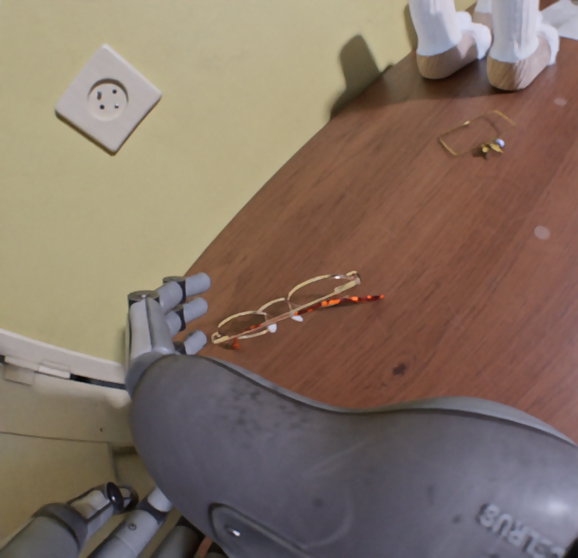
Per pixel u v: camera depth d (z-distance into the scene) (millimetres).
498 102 167
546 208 122
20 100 131
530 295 116
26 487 168
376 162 225
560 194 117
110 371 373
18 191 173
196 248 334
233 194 313
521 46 122
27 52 112
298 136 302
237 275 271
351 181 233
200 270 316
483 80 184
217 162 276
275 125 279
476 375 120
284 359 199
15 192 172
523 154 141
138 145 220
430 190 182
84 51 138
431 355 141
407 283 168
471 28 174
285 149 306
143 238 286
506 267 130
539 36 123
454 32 173
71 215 221
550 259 113
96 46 140
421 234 174
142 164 234
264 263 255
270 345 212
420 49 200
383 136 233
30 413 237
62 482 207
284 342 206
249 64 218
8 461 171
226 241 308
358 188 225
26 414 231
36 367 284
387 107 247
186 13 157
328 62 250
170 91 202
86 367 340
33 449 207
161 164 245
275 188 296
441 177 180
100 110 177
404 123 224
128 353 71
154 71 181
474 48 182
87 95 159
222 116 244
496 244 139
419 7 155
